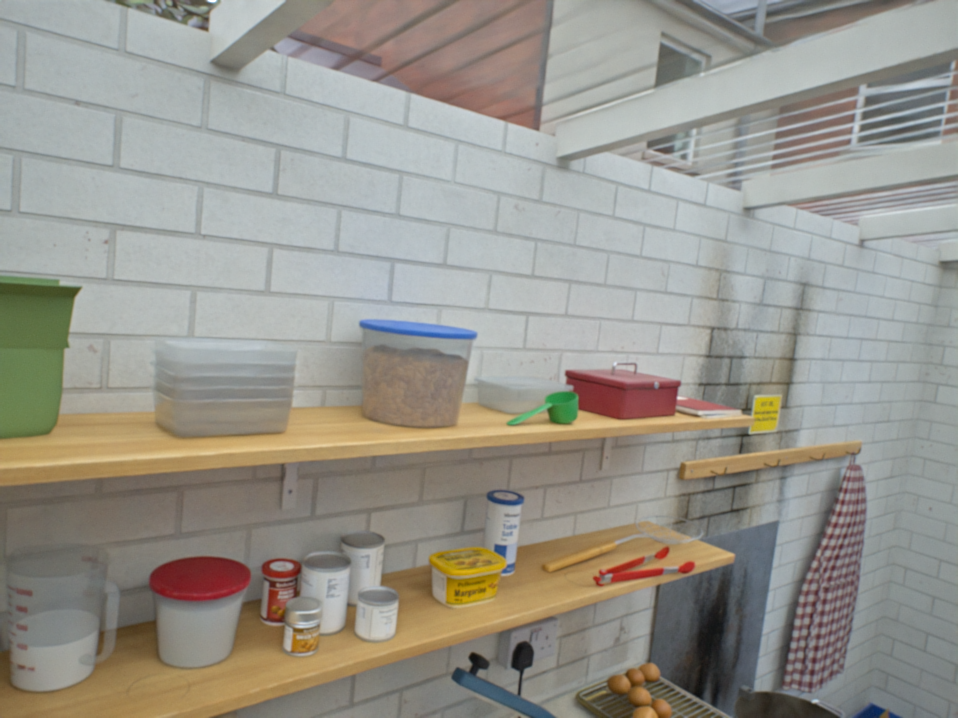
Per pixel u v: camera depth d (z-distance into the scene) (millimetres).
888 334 2662
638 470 1836
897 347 2729
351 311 1254
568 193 1538
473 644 1559
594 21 7500
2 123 908
